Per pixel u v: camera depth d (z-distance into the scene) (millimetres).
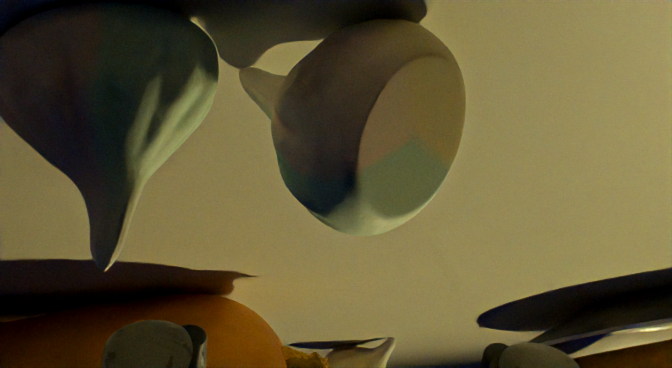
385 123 215
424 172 227
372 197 218
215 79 214
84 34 199
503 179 353
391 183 221
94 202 208
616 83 276
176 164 307
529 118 297
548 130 308
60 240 375
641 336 705
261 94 237
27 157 289
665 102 294
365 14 224
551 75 267
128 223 210
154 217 358
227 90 257
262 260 433
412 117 220
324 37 233
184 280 457
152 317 454
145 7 206
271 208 360
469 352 785
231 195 341
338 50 214
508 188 364
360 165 213
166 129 208
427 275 494
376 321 607
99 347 443
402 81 215
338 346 690
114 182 207
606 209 406
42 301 473
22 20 207
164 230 375
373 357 673
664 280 571
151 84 202
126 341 170
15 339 453
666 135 323
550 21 235
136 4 206
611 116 301
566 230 433
